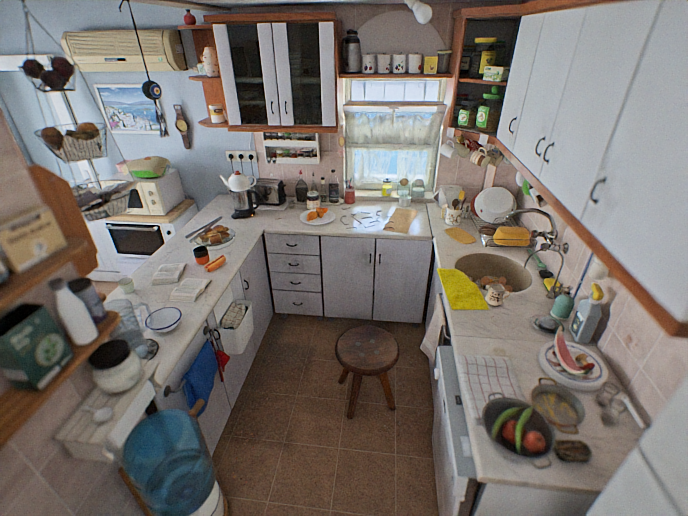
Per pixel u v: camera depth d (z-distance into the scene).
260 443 2.173
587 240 1.115
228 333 1.988
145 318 1.785
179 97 2.787
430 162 2.910
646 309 0.853
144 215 2.913
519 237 2.268
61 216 1.061
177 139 2.967
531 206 2.374
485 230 2.475
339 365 2.677
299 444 2.164
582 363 1.441
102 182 2.788
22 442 0.975
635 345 1.349
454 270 2.094
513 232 2.274
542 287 1.953
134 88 2.785
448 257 2.229
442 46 2.408
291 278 2.825
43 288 1.012
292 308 2.988
